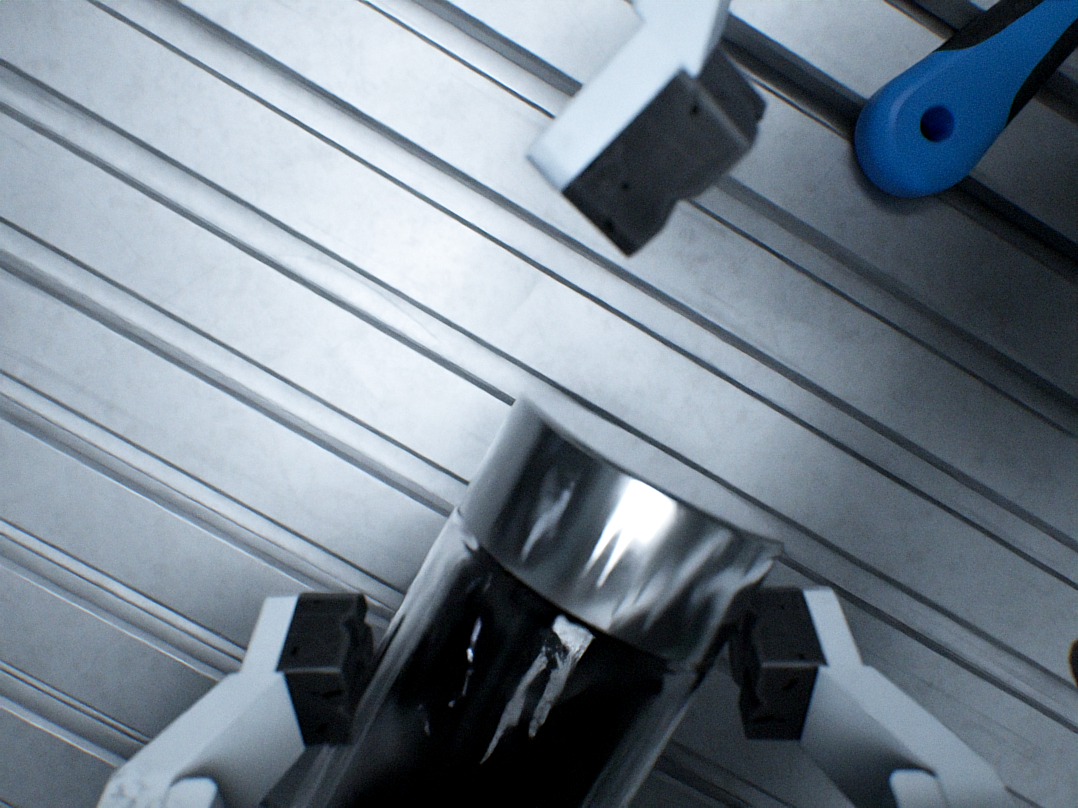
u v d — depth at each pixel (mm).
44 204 206
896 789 104
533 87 219
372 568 218
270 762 124
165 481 226
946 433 220
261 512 215
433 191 221
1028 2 197
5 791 220
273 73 216
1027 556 225
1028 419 220
